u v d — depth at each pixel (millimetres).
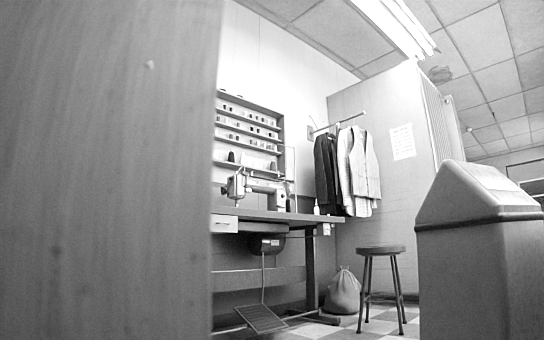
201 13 229
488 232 755
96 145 158
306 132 2791
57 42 148
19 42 133
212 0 240
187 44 215
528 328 688
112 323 144
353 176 2127
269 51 2658
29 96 134
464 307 797
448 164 928
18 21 133
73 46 155
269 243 1883
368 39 2999
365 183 2221
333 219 1915
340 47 3162
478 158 7409
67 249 137
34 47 138
